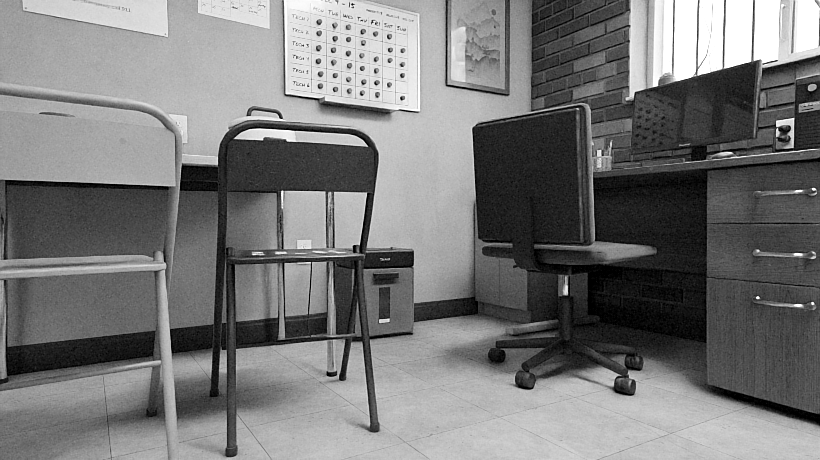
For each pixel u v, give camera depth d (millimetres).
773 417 1458
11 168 930
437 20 2841
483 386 1701
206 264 2225
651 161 2547
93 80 2006
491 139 1744
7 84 922
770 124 2110
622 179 2029
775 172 1473
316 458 1194
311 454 1215
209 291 2233
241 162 1226
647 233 2367
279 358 2055
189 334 2184
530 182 1651
